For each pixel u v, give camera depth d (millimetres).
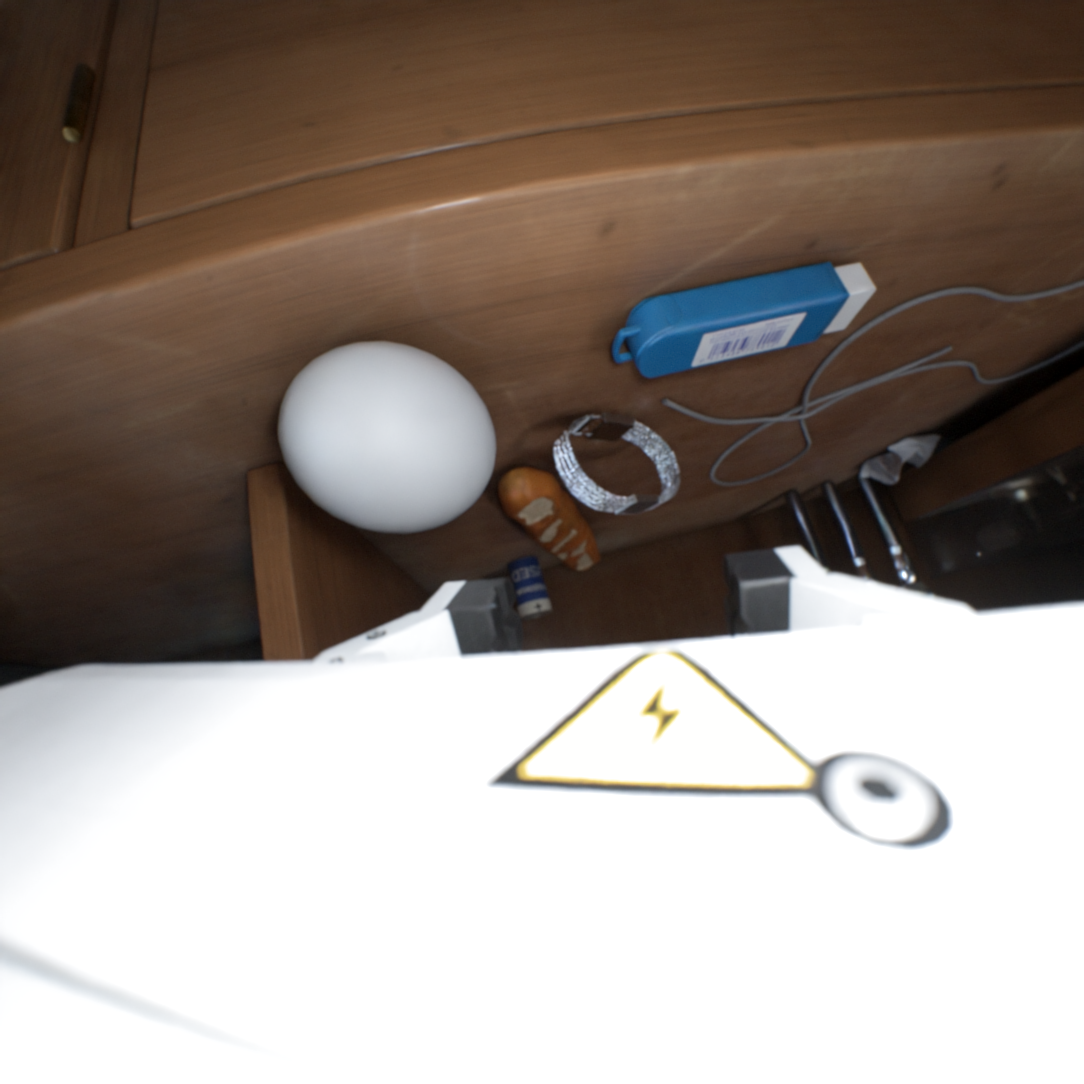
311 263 118
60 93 135
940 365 271
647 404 242
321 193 114
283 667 58
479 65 132
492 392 199
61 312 107
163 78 135
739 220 138
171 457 177
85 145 132
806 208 138
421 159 117
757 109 123
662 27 138
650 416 256
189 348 131
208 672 60
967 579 543
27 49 144
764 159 119
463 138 122
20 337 109
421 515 146
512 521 367
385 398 125
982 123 124
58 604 282
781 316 161
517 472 264
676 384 229
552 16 140
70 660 418
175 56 138
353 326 143
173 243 110
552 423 237
